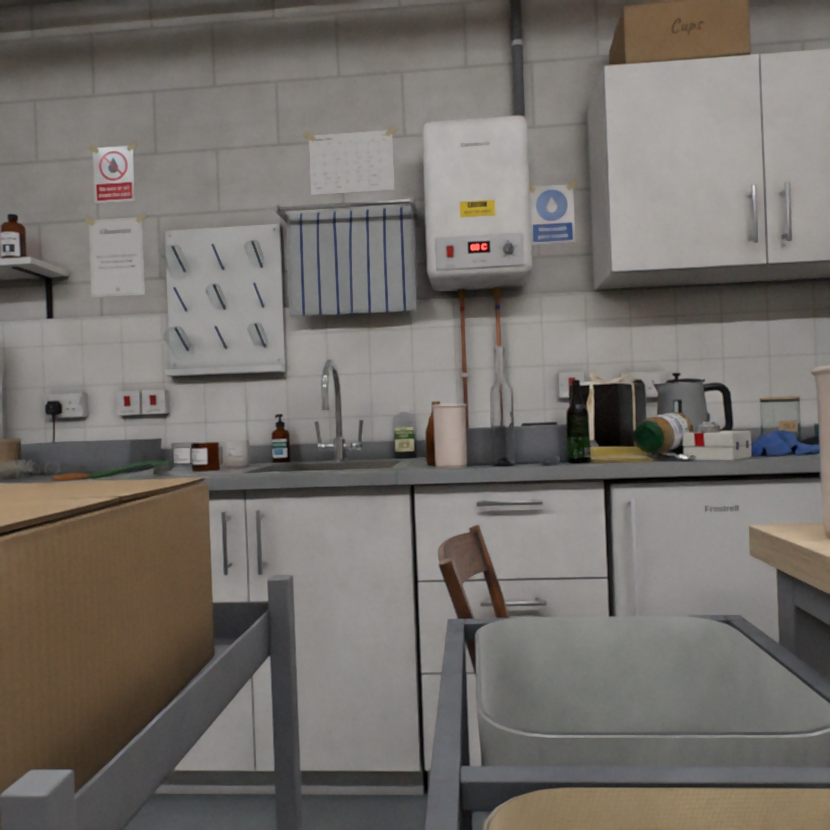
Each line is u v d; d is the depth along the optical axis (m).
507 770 0.449
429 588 1.800
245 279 2.411
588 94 2.337
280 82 2.421
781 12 2.287
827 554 0.603
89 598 0.417
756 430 2.277
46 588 0.374
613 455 1.891
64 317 2.485
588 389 2.093
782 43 2.287
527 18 2.353
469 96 2.369
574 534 1.770
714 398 2.300
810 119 1.991
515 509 1.782
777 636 1.731
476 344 2.362
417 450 2.366
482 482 1.795
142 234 2.460
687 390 1.966
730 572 1.740
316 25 2.411
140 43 2.461
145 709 0.487
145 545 0.497
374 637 1.812
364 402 2.393
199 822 1.783
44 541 0.374
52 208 2.488
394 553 1.807
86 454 2.159
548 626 0.748
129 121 2.465
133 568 0.477
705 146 2.015
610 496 1.778
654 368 2.315
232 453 2.119
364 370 2.393
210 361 2.421
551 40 2.347
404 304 2.296
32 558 0.363
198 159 2.445
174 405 2.446
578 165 2.341
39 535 0.370
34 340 2.487
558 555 1.774
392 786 1.879
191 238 2.426
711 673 0.715
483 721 0.508
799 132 1.994
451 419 1.792
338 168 2.403
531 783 0.434
